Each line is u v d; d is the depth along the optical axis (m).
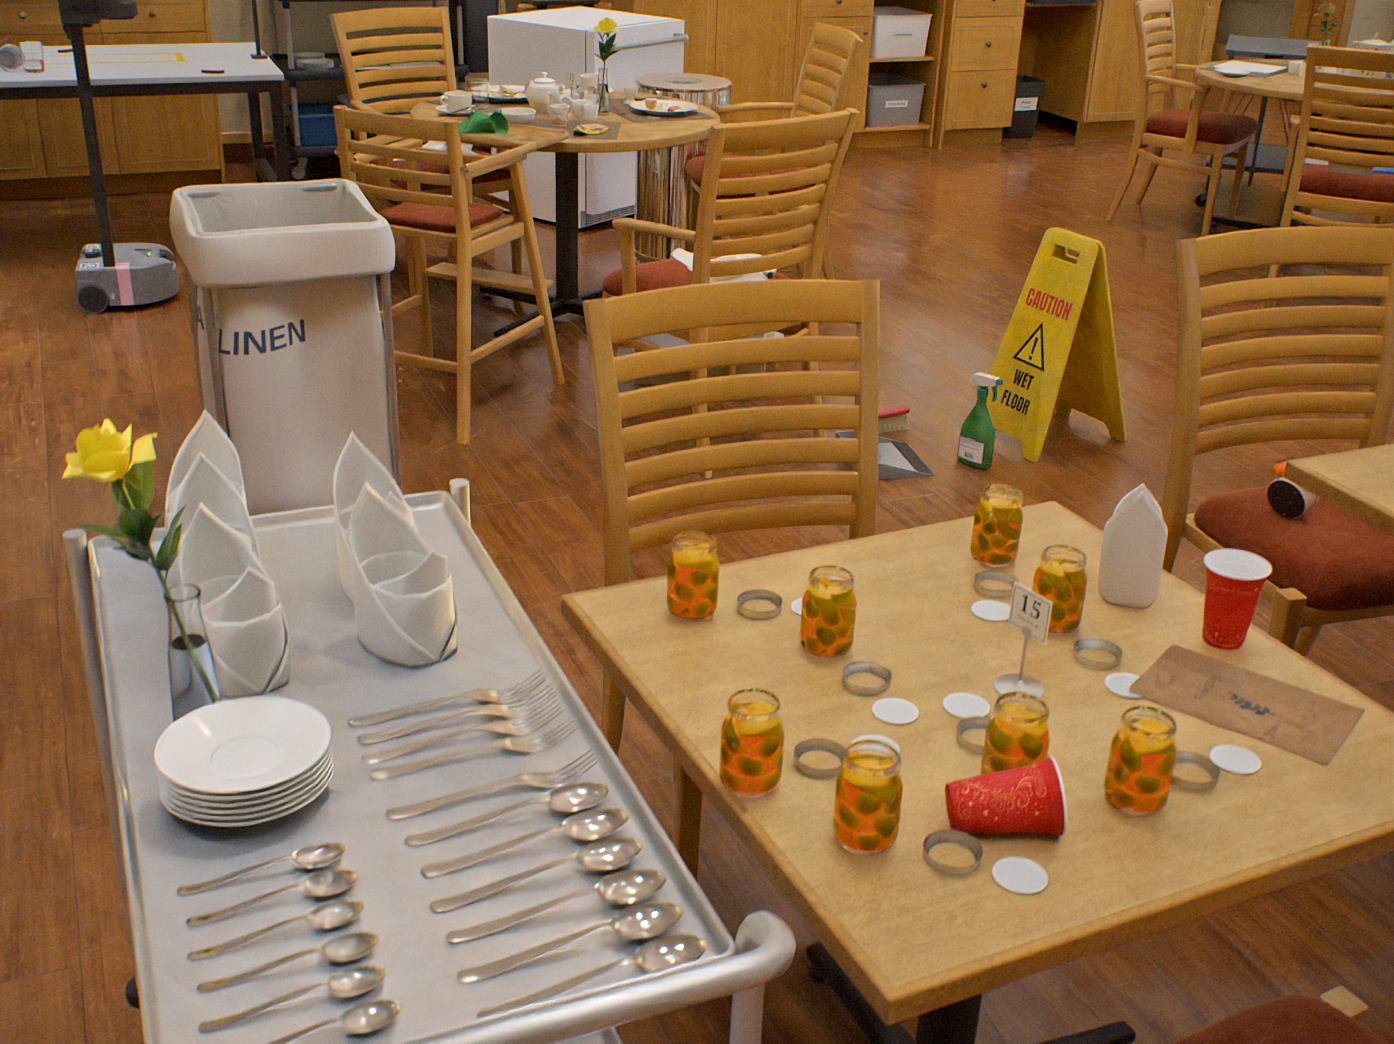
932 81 8.249
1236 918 2.512
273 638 1.477
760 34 7.683
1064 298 4.210
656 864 1.268
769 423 2.507
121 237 6.140
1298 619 2.640
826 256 5.524
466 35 7.202
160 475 4.007
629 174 6.476
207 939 1.168
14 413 4.372
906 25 8.062
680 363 2.428
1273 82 6.160
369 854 1.269
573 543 3.715
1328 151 5.587
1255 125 6.795
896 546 2.110
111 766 1.858
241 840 1.280
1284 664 1.850
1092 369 4.408
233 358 3.258
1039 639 1.728
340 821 1.308
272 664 1.487
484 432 4.355
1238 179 6.977
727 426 2.485
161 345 4.953
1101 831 1.532
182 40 6.582
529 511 3.876
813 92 5.593
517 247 5.673
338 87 7.514
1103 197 7.377
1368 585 2.636
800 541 3.766
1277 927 2.495
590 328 2.337
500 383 4.730
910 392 4.774
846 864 1.470
